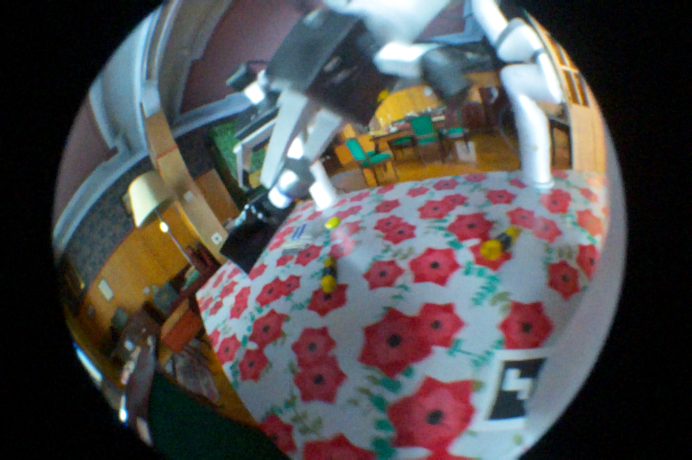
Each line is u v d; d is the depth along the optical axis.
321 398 0.157
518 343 0.098
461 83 0.069
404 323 0.210
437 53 0.066
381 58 0.094
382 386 0.149
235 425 0.160
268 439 0.180
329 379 0.180
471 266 0.224
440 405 0.099
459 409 0.083
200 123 2.489
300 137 0.202
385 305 0.250
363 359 0.190
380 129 5.408
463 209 0.339
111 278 1.077
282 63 0.084
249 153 0.259
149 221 0.874
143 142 1.415
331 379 0.179
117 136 0.699
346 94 0.113
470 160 2.301
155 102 0.676
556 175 0.212
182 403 0.096
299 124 0.127
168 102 1.228
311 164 0.190
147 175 0.689
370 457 0.070
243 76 0.174
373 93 0.136
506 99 2.257
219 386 0.854
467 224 0.298
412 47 0.077
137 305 1.472
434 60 0.070
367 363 0.183
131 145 1.168
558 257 0.120
